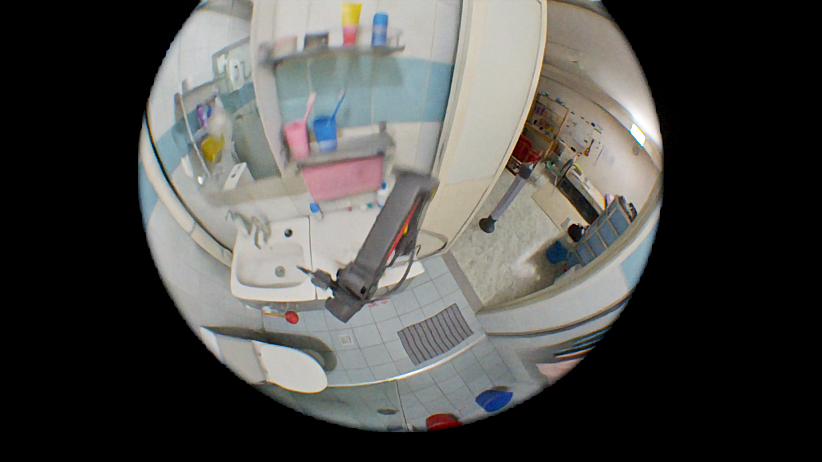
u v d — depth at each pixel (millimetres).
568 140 2450
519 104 468
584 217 1605
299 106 390
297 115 404
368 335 724
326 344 578
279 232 562
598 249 569
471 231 1588
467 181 666
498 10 220
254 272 440
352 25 256
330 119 406
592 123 1605
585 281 174
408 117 568
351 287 235
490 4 208
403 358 570
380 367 483
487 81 383
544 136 2827
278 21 190
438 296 1035
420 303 986
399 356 585
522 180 1113
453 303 974
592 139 1687
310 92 380
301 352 303
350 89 426
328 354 502
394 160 676
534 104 3069
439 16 338
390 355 589
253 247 473
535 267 1129
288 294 361
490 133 526
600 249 538
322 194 558
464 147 535
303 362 242
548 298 326
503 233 1551
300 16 213
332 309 206
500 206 1378
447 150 509
